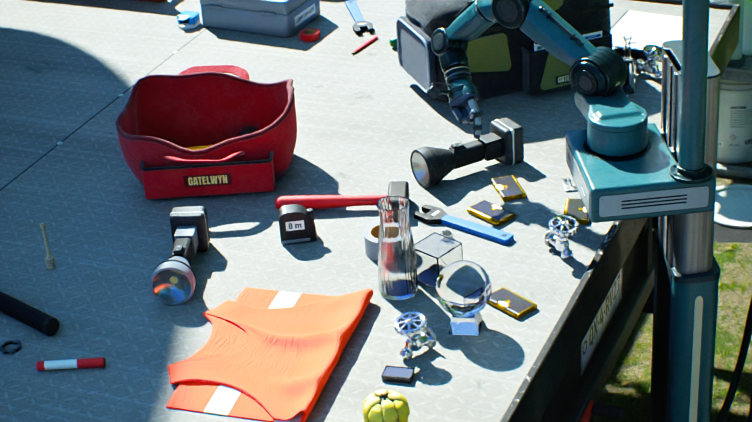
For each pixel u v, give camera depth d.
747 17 5.377
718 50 4.148
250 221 3.459
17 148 3.877
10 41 4.536
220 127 3.762
